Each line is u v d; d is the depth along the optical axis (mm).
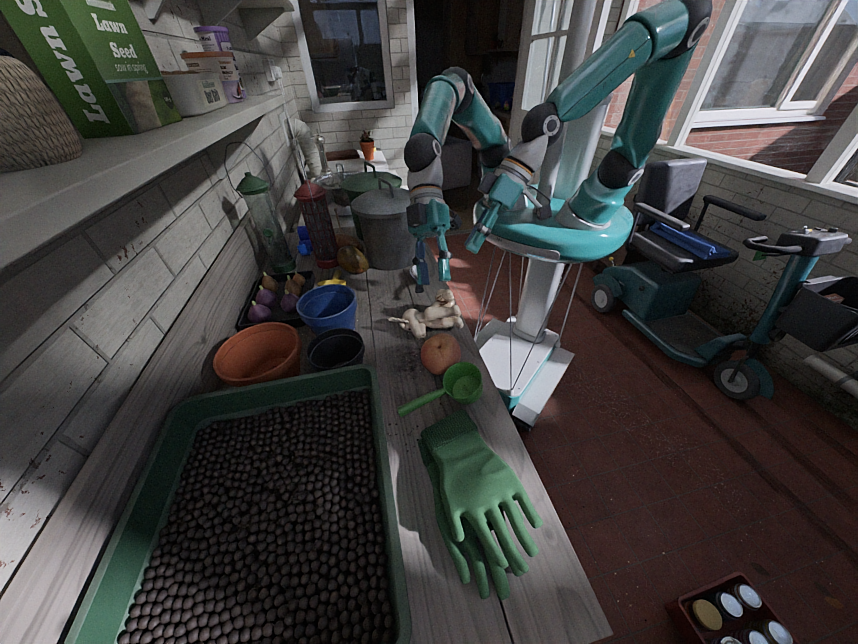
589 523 1138
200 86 497
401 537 392
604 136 2552
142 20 590
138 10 582
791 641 800
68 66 309
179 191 631
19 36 289
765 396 1386
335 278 814
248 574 325
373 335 691
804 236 1116
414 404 518
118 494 351
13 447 289
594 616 329
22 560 279
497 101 3748
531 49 2155
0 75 208
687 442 1365
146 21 602
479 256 2735
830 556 1026
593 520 1145
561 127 512
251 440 442
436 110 576
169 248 572
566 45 739
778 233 1544
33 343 322
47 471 314
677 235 1610
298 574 329
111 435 361
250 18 1227
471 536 371
